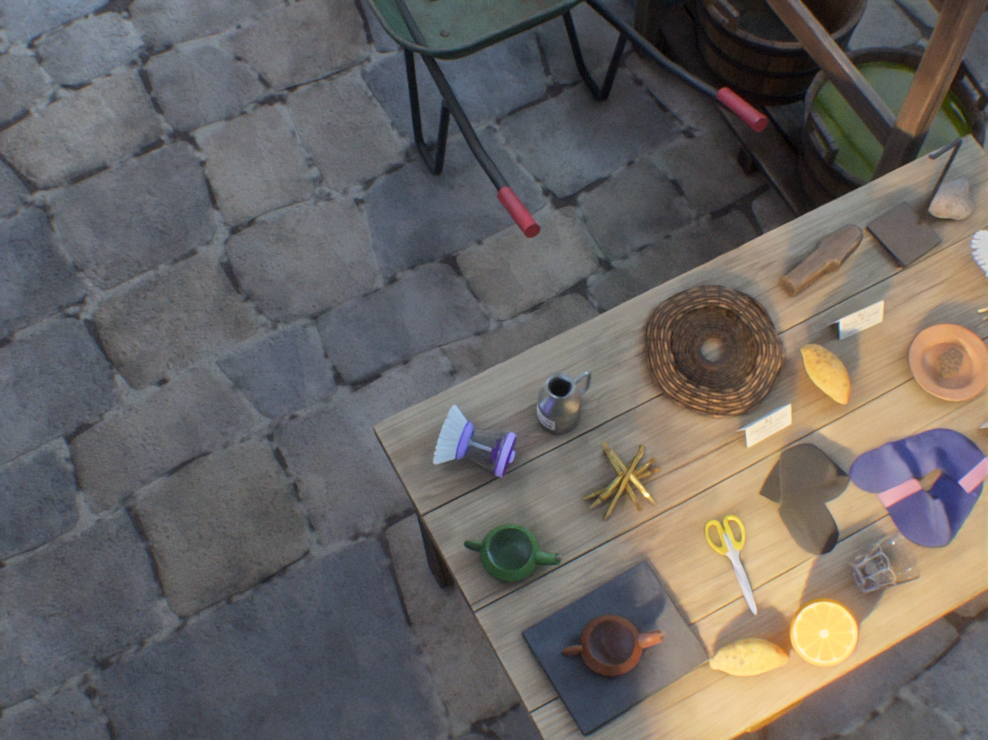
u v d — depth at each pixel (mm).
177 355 3057
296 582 2830
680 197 3230
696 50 3294
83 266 3159
